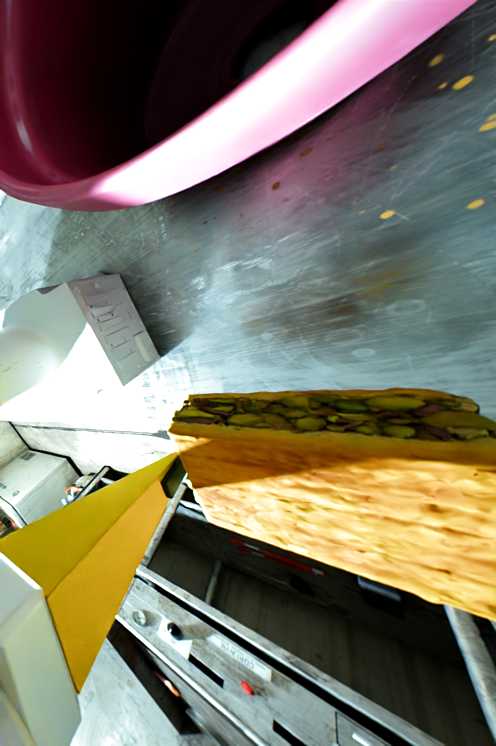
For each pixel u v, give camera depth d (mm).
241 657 623
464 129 74
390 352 107
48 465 2101
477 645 513
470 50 69
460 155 77
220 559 1207
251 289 129
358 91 82
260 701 549
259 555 994
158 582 867
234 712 549
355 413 51
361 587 721
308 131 93
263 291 126
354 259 101
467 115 73
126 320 168
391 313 102
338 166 92
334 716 497
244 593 1078
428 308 95
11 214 214
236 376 157
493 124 71
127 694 929
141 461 1463
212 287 140
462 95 72
